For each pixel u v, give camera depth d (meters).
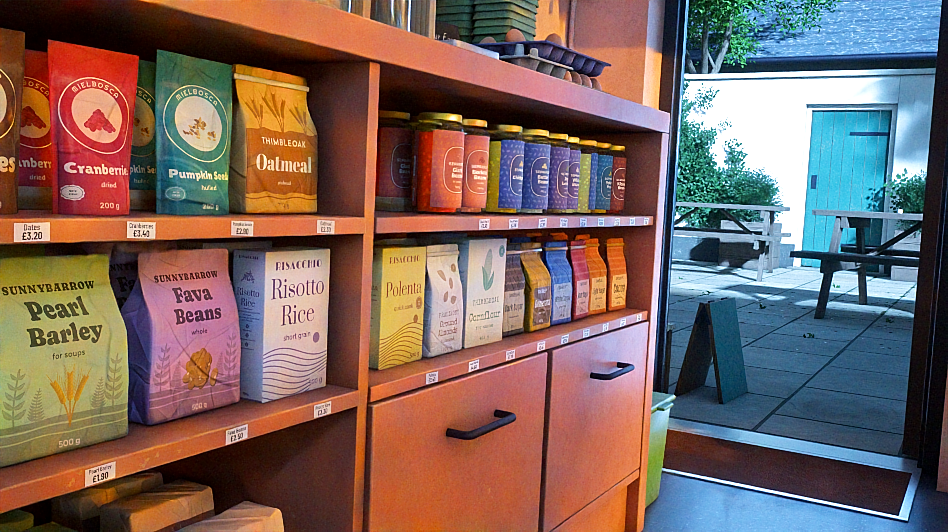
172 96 0.881
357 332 1.076
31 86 0.859
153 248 0.995
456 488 1.290
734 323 3.558
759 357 4.412
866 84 10.245
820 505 2.273
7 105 0.746
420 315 1.276
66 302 0.795
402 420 1.153
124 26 0.886
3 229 0.672
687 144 11.204
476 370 1.341
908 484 2.468
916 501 2.340
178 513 1.077
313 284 1.050
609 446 1.821
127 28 0.898
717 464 2.570
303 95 1.073
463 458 1.300
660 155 1.943
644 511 2.045
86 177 0.784
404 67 1.092
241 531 1.007
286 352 1.017
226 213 0.929
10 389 0.733
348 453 1.092
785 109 10.709
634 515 2.013
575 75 1.794
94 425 0.806
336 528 1.108
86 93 0.794
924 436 2.614
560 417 1.593
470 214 1.403
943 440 2.426
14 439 0.740
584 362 1.669
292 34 0.913
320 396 1.035
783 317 6.028
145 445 0.816
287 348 1.018
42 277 0.784
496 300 1.457
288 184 1.030
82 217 0.744
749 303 6.775
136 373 0.879
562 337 1.583
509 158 1.473
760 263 8.786
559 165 1.618
